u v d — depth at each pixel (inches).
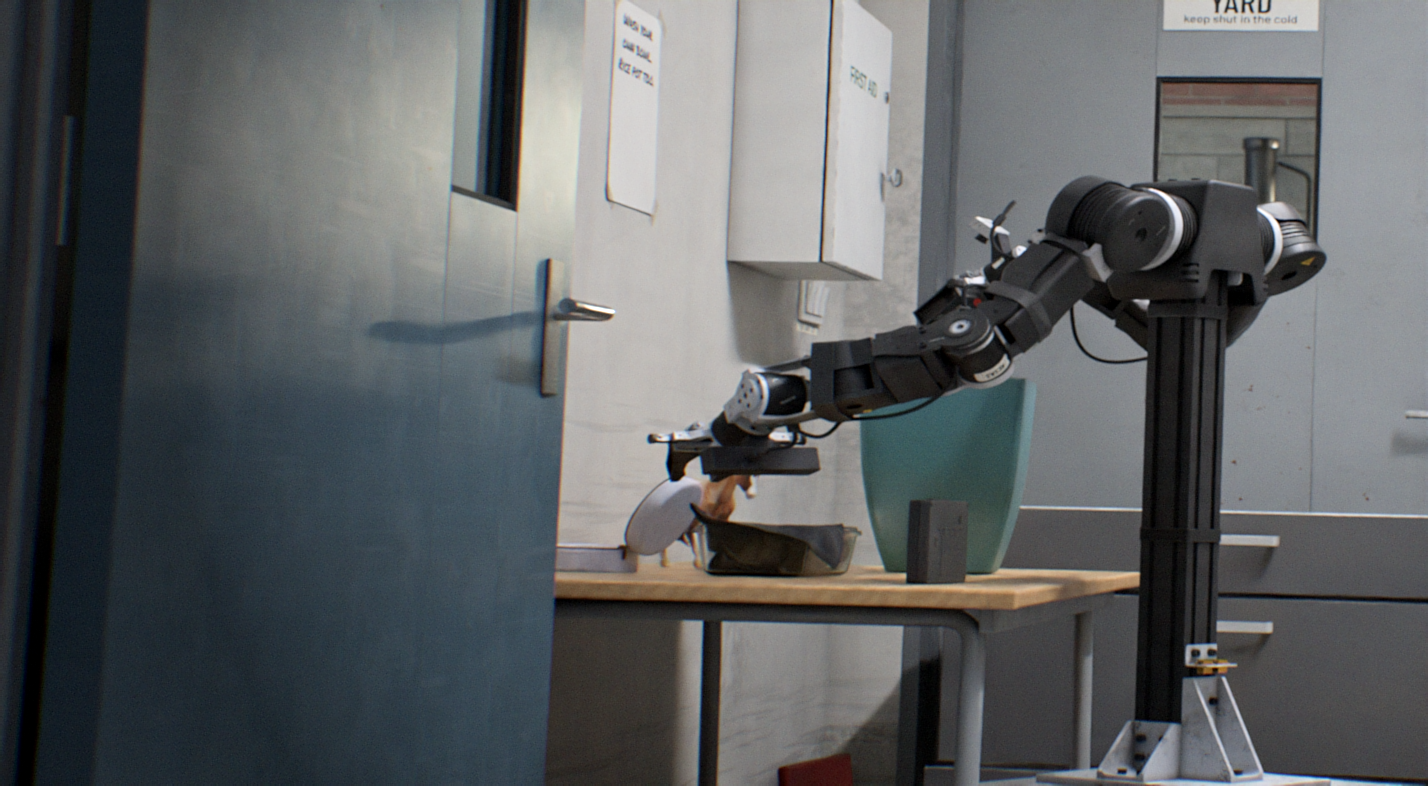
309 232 91.19
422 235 100.69
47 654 78.76
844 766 154.21
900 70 205.33
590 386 146.87
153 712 81.54
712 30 168.14
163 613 81.94
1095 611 171.29
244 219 86.50
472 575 106.43
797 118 172.53
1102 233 124.83
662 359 159.46
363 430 95.87
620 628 153.00
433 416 102.12
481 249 106.53
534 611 113.42
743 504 177.52
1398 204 205.54
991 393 145.13
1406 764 167.59
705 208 167.43
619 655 152.96
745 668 179.03
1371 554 170.94
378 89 96.51
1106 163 207.92
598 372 148.12
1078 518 173.88
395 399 98.57
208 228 84.13
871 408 124.90
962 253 208.32
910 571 124.89
